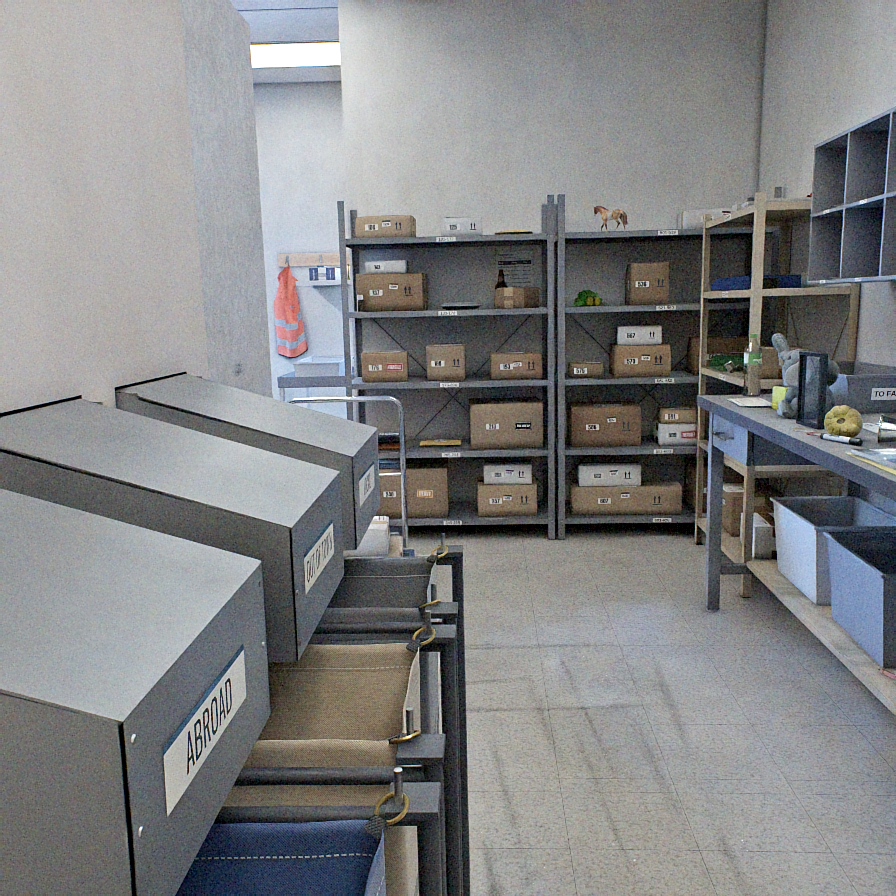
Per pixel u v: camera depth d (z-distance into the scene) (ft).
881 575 7.946
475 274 16.137
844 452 7.091
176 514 2.818
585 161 15.719
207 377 5.415
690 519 15.254
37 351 3.393
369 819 2.518
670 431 15.250
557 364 16.335
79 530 2.301
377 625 4.143
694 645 10.608
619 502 15.465
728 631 11.029
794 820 7.072
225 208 5.859
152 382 4.505
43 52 3.500
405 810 2.503
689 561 13.974
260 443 4.110
